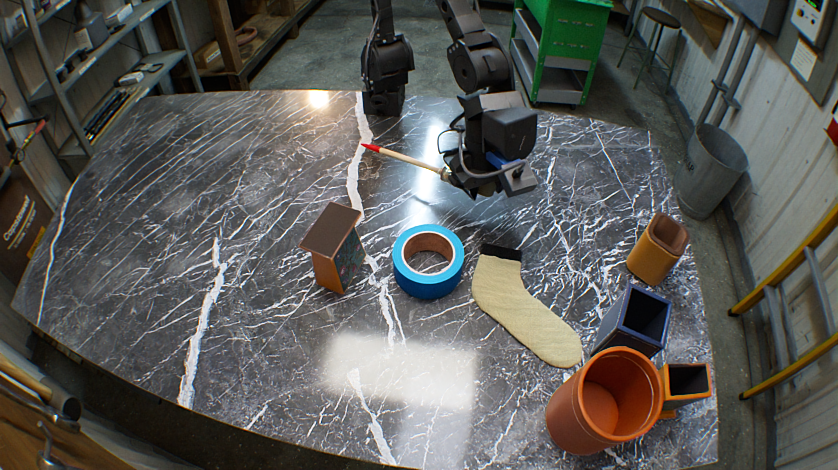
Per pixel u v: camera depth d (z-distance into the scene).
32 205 0.969
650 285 0.633
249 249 0.682
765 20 1.106
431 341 0.586
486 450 0.486
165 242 0.690
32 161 1.232
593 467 0.459
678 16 2.292
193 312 0.603
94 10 1.365
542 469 0.464
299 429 0.499
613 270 0.657
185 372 0.537
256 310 0.611
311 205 0.744
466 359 0.568
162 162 0.834
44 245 0.679
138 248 0.680
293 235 0.701
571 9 1.724
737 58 1.588
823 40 0.764
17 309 0.561
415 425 0.509
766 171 1.415
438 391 0.539
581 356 0.560
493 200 0.752
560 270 0.659
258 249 0.683
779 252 1.298
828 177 0.934
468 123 0.585
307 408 0.519
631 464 0.454
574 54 1.944
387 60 0.769
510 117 0.514
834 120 0.774
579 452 0.456
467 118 0.551
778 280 1.165
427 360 0.567
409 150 0.834
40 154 1.285
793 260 1.051
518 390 0.537
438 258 0.674
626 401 0.479
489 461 0.476
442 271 0.600
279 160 0.821
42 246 0.677
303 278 0.649
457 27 0.511
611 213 0.736
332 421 0.509
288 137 0.867
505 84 0.557
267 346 0.574
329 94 0.968
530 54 2.582
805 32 0.848
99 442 0.596
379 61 0.762
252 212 0.734
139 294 0.617
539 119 0.909
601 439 0.381
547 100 2.209
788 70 1.132
